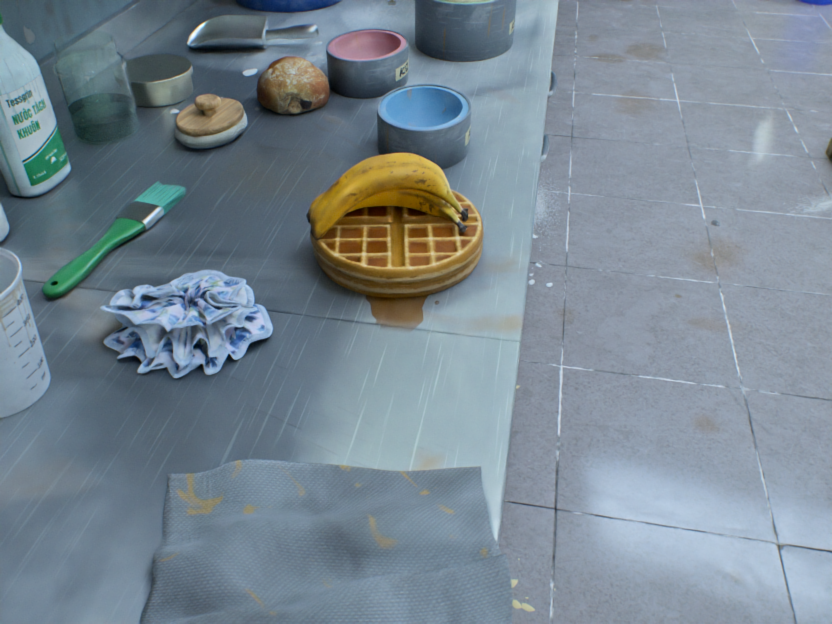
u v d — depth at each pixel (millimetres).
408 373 630
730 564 1386
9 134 797
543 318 1942
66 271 718
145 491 533
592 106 2986
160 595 465
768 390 1742
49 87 1027
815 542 1424
